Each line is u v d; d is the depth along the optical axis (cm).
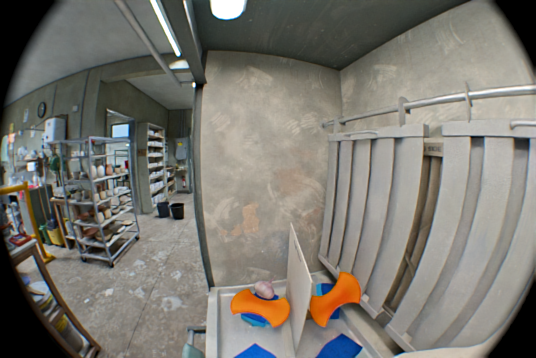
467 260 10.0
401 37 22.3
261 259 47.3
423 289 15.0
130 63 144.1
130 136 251.3
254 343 24.2
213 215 41.8
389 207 25.6
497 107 8.8
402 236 21.0
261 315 30.0
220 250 43.5
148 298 97.4
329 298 31.2
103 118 158.7
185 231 238.8
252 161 42.8
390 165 24.2
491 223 7.9
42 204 94.4
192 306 102.9
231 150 41.0
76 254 106.4
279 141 44.0
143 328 66.6
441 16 11.9
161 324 76.4
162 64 22.4
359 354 20.3
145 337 60.0
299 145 45.6
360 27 24.1
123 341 48.3
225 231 43.1
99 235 121.2
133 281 110.1
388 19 19.2
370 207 30.4
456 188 13.0
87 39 72.2
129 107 225.6
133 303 85.3
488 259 7.3
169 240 204.0
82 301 57.9
